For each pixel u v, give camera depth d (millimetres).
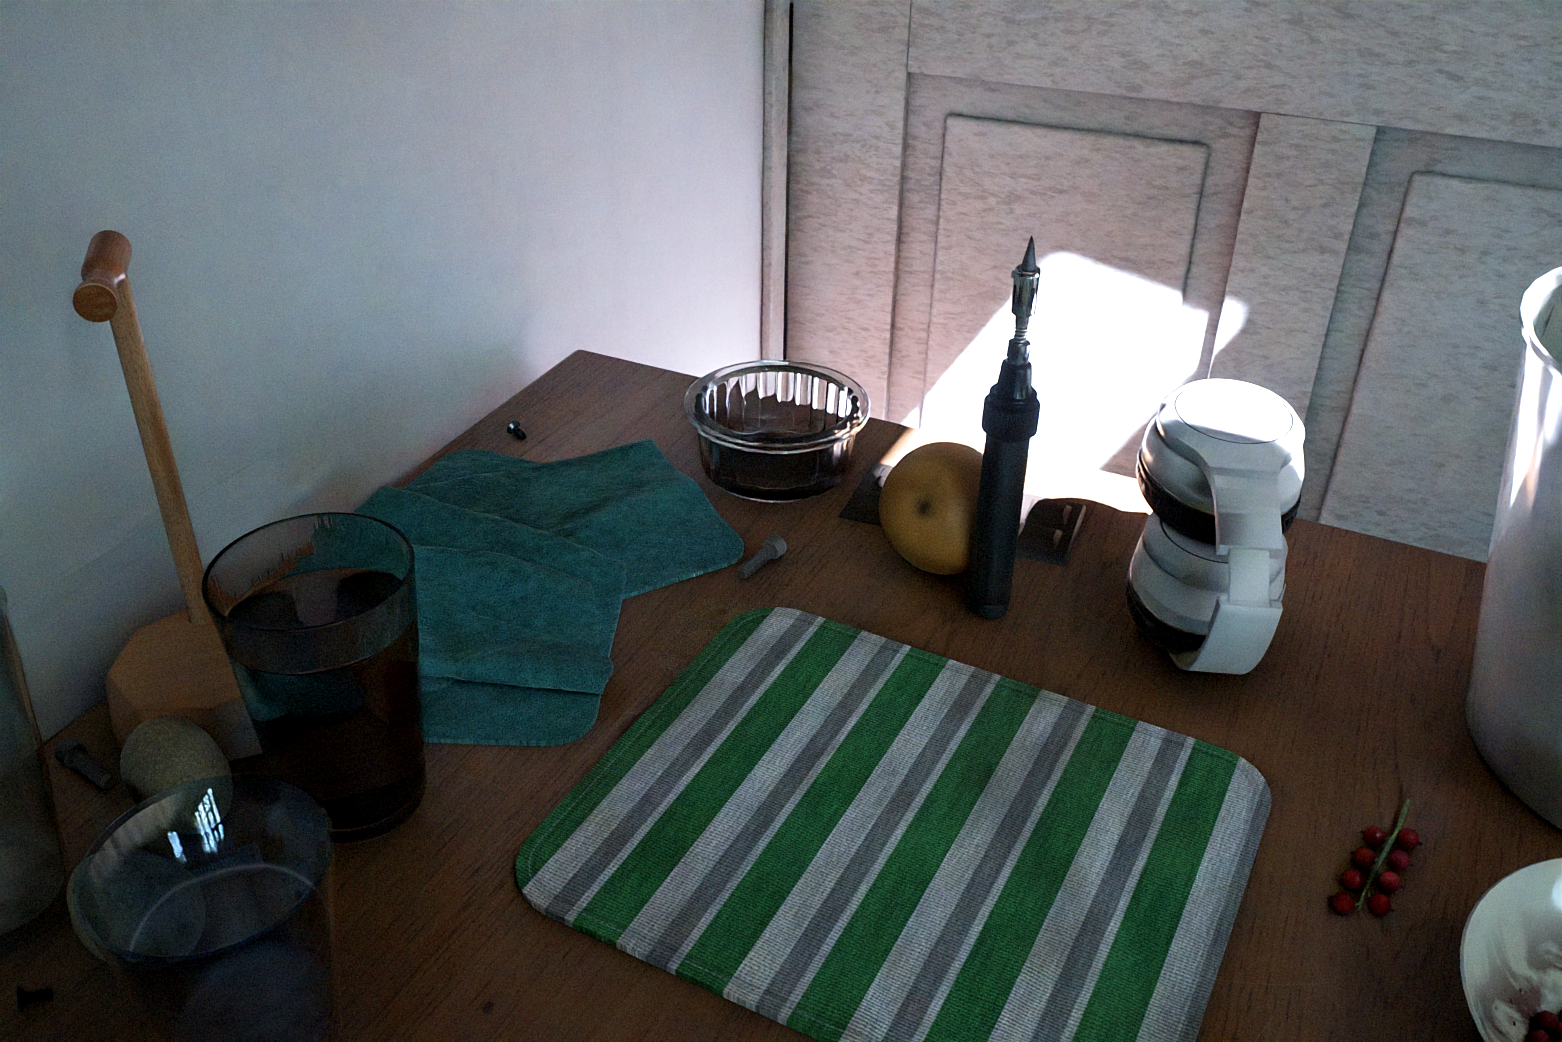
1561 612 540
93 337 620
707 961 520
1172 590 644
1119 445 1302
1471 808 597
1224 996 513
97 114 592
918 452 721
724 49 1106
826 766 610
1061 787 601
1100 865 562
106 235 549
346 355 783
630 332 1082
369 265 782
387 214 785
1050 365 1284
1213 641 603
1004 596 703
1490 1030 469
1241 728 640
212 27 637
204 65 639
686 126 1081
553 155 923
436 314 850
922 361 1335
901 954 524
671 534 767
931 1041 491
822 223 1281
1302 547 768
